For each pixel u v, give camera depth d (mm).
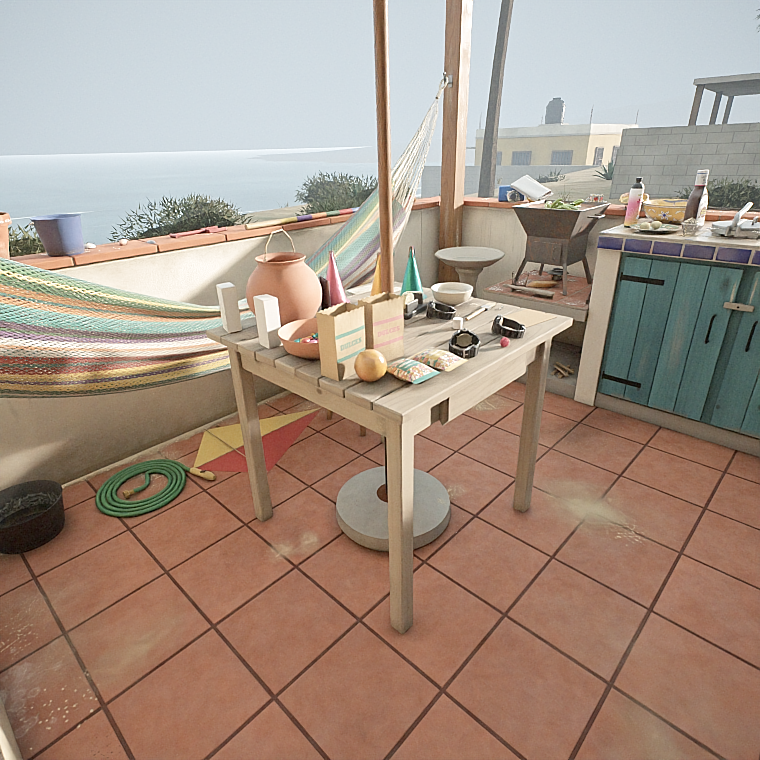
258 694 1240
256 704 1218
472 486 1956
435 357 1189
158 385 1743
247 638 1380
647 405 2345
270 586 1542
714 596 1468
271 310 1327
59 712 1218
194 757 1119
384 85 1231
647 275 2134
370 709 1199
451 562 1607
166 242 2073
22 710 1225
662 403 2264
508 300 2622
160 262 2077
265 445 2262
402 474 1148
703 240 1955
